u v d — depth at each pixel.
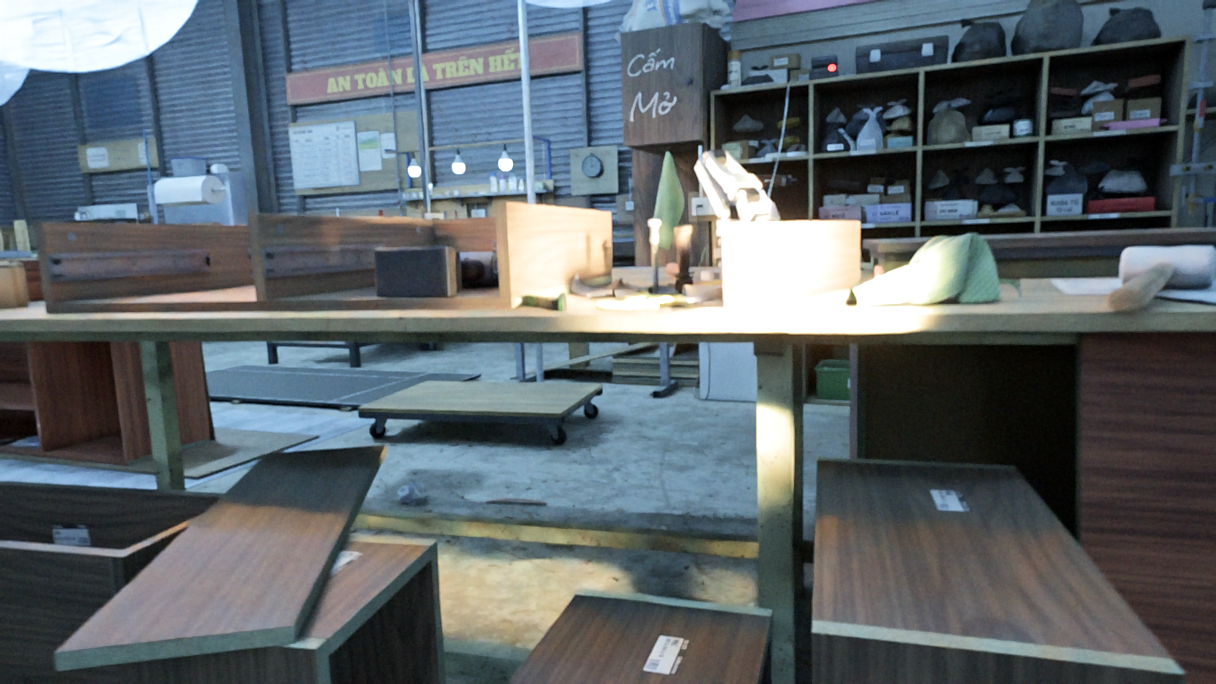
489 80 8.858
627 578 1.878
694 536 1.812
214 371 5.101
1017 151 3.745
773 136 4.166
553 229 1.302
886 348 1.709
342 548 0.959
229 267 1.719
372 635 0.994
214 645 0.723
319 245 1.356
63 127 11.798
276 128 10.273
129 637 0.724
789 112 4.117
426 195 5.847
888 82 3.787
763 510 1.153
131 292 1.476
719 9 3.946
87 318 1.224
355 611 0.793
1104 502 0.991
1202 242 1.280
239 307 1.237
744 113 4.207
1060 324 0.853
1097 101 3.475
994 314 0.869
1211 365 0.959
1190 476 0.966
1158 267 0.972
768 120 4.164
